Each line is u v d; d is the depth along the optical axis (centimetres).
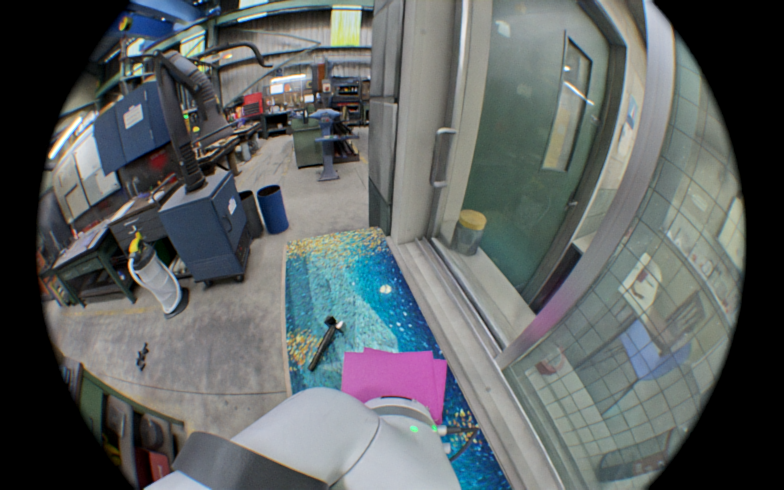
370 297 38.6
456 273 40.3
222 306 139.5
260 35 413.1
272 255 191.5
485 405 22.9
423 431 10.6
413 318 35.6
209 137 94.4
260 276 169.8
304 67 562.0
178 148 88.7
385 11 26.0
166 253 150.5
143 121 69.9
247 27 370.1
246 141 410.9
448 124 33.2
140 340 87.5
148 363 77.2
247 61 462.2
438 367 26.4
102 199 80.2
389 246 50.1
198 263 130.2
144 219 99.4
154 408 53.6
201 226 115.5
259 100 540.0
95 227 76.0
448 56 26.3
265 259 186.5
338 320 34.4
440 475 6.4
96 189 70.5
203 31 289.4
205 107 84.1
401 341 32.1
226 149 282.0
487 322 32.5
